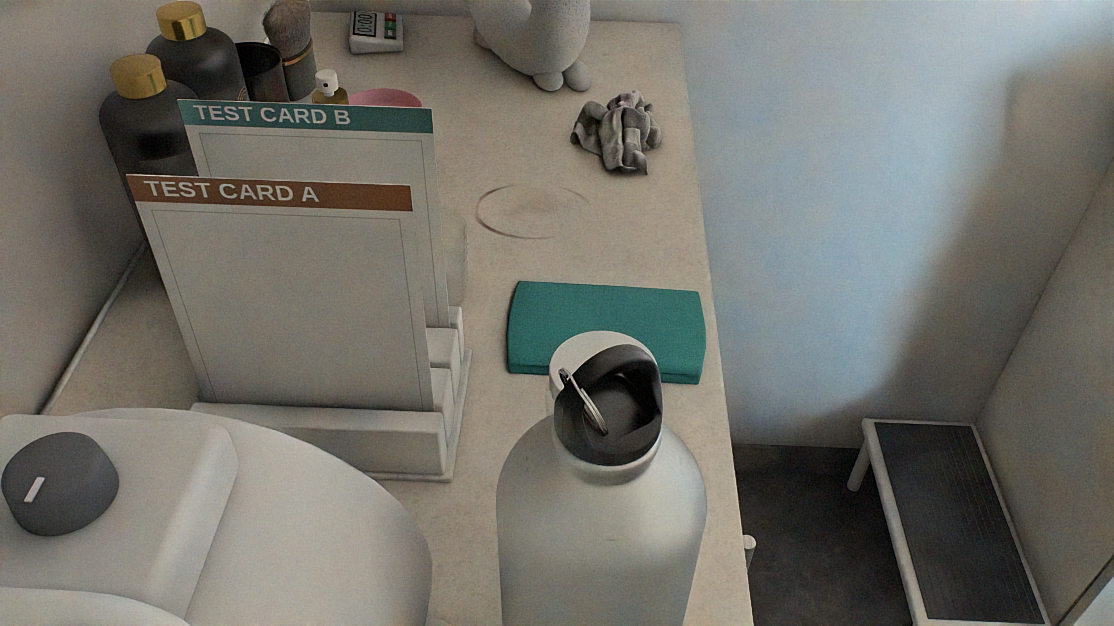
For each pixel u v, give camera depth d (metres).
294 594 0.308
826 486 1.661
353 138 0.531
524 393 0.646
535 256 0.758
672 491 0.316
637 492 0.309
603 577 0.308
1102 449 1.181
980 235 1.297
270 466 0.331
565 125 0.909
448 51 1.021
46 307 0.648
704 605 0.528
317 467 0.343
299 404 0.575
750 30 1.099
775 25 1.094
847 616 1.474
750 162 1.229
